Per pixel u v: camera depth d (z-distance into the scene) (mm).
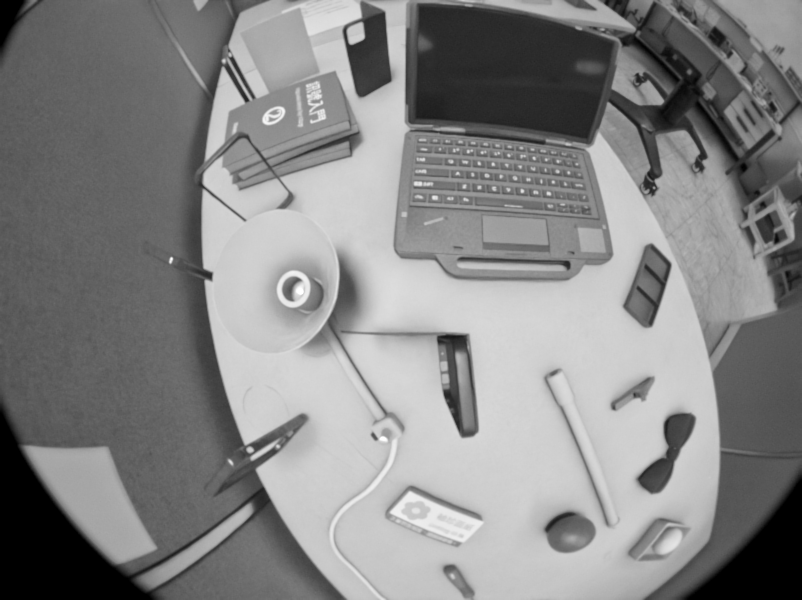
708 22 1053
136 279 194
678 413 222
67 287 91
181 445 149
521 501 202
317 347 280
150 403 143
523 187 330
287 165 348
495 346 282
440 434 244
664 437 210
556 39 255
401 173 336
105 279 145
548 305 299
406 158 345
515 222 312
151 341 186
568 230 308
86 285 116
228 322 196
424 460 231
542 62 279
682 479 163
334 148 357
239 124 329
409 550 173
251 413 242
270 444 160
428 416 253
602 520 167
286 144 322
